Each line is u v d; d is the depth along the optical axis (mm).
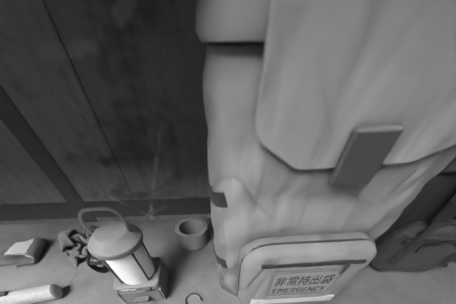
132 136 445
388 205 222
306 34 106
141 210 615
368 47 112
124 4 297
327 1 98
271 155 167
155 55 342
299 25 104
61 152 470
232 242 265
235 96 140
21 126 423
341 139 151
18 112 402
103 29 317
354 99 131
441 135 153
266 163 172
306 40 108
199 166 505
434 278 450
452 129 150
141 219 647
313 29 105
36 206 595
